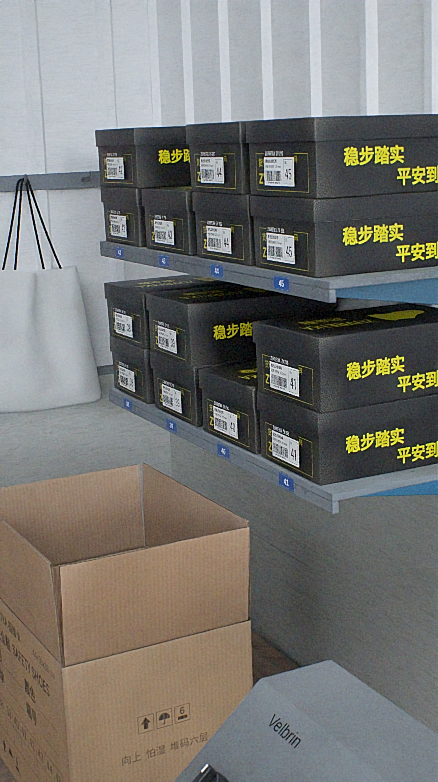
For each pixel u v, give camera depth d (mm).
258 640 2772
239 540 1933
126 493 2328
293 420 1855
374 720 1025
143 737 1925
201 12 2740
